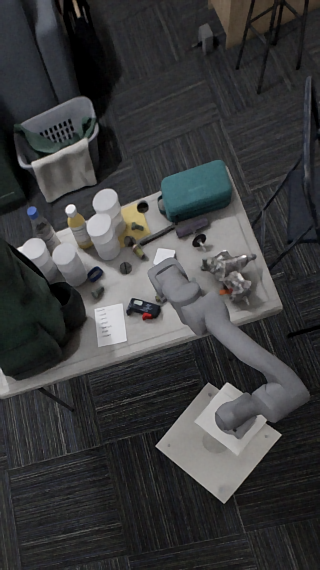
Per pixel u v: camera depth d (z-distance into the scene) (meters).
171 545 1.655
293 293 1.750
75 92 2.031
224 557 1.590
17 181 2.118
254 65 2.070
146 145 2.145
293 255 1.788
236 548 1.585
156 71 2.240
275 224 1.844
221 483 1.644
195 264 1.112
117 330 1.133
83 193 2.190
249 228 1.092
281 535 1.552
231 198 1.128
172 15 2.301
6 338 0.988
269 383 0.574
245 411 0.751
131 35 2.353
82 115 2.087
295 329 1.713
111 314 1.149
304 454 1.594
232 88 2.076
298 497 1.565
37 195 2.277
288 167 1.890
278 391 0.552
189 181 1.098
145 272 1.150
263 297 1.038
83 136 2.127
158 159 2.104
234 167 1.969
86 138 1.922
